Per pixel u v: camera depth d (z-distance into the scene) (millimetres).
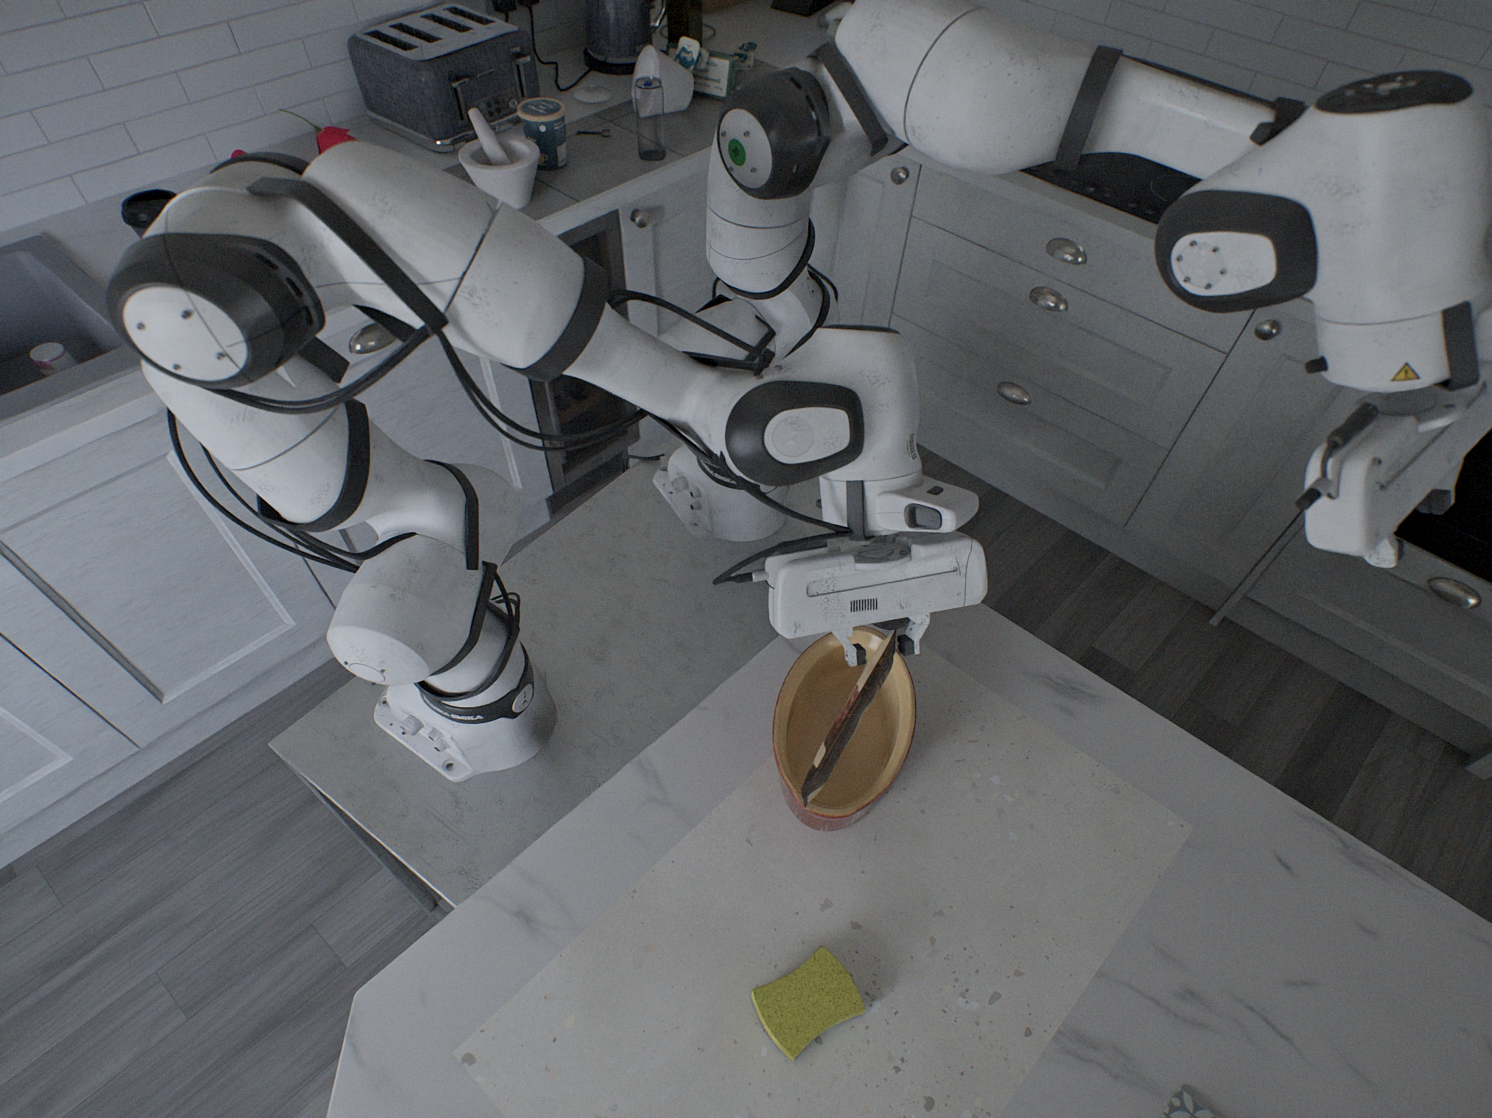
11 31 1477
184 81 1694
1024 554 2395
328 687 2056
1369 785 1987
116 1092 1528
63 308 1670
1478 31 1725
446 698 930
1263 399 1825
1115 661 2180
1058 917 894
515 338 604
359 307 637
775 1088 789
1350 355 550
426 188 561
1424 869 1866
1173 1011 842
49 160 1615
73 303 1567
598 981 841
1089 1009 840
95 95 1607
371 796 1042
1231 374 1829
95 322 1527
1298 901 914
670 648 1191
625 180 1827
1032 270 1995
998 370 2231
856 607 789
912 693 961
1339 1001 853
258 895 1749
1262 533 2006
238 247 534
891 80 673
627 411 2296
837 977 825
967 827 952
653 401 765
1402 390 553
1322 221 517
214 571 1667
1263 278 550
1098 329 1973
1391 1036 834
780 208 897
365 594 764
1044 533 2448
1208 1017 839
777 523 1328
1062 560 2386
